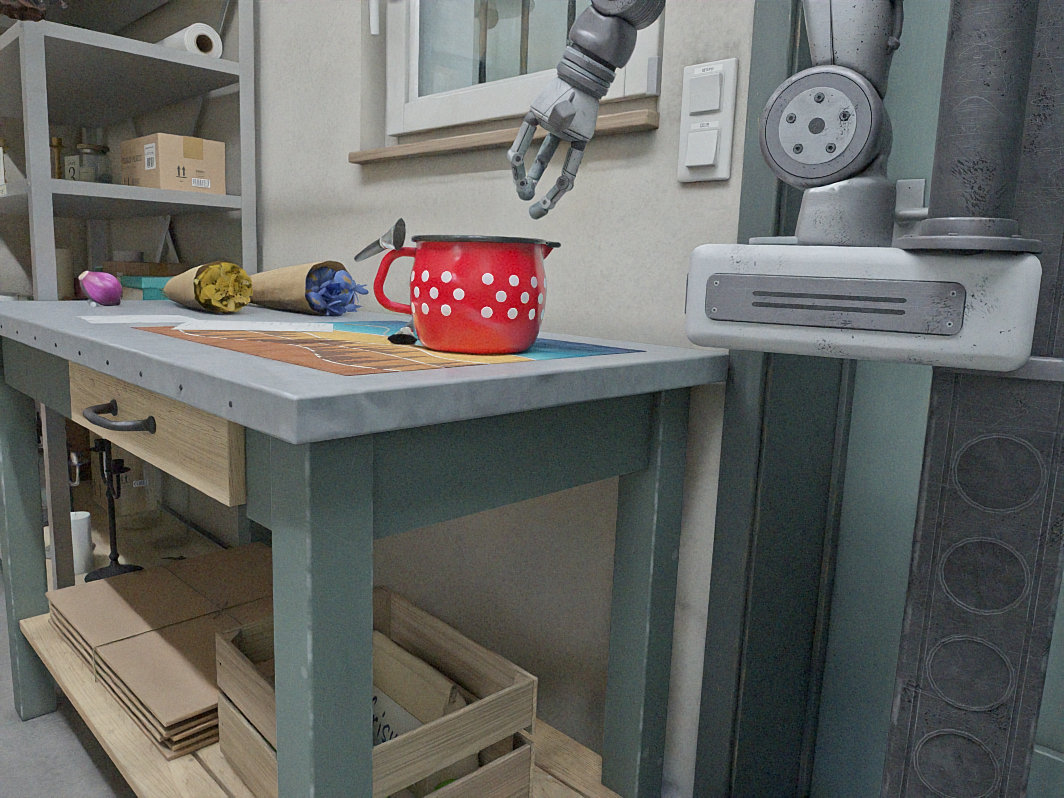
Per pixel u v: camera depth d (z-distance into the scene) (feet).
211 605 4.848
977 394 1.857
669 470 3.273
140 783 3.470
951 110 1.647
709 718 3.538
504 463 2.619
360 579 2.192
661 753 3.562
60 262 6.786
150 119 7.728
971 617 1.922
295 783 2.236
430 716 3.383
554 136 2.785
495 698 3.129
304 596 2.091
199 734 3.760
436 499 2.422
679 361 3.006
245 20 5.890
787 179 2.184
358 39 5.087
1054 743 3.374
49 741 4.870
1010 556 1.863
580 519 4.060
